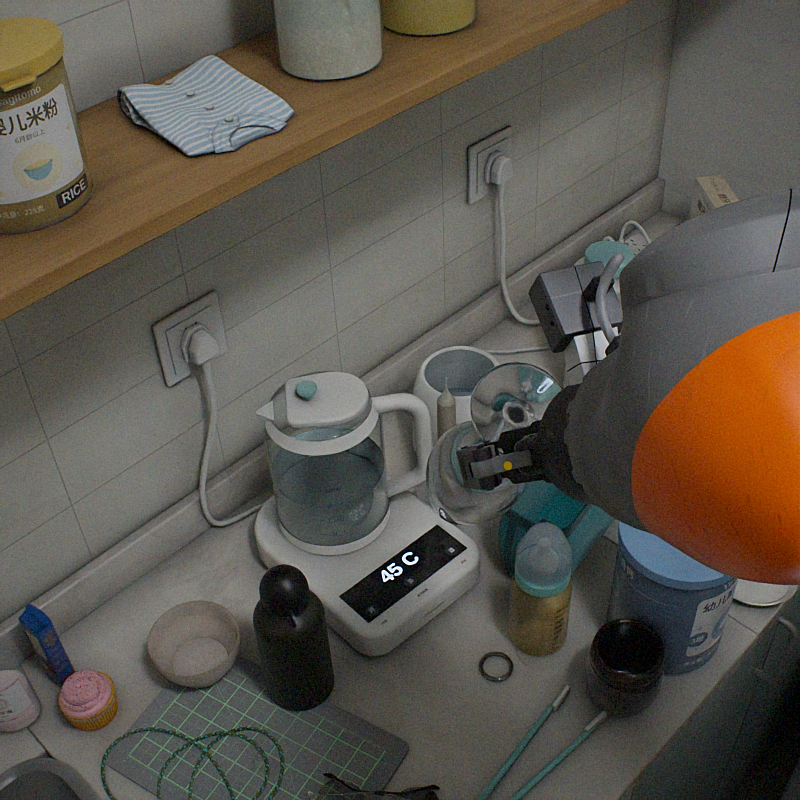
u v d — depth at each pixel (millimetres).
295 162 849
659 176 1771
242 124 860
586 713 1085
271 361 1266
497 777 1024
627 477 457
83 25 877
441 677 1126
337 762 1051
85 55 893
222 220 1103
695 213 1648
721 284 409
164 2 926
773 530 380
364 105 888
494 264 1526
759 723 1605
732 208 426
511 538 1162
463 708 1096
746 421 384
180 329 1119
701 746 1325
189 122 853
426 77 925
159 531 1230
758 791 1887
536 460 612
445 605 1177
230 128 854
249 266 1164
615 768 1036
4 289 708
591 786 1023
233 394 1243
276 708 1101
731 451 387
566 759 1046
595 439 496
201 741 1074
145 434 1165
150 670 1146
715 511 399
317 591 1158
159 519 1232
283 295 1227
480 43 977
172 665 1140
